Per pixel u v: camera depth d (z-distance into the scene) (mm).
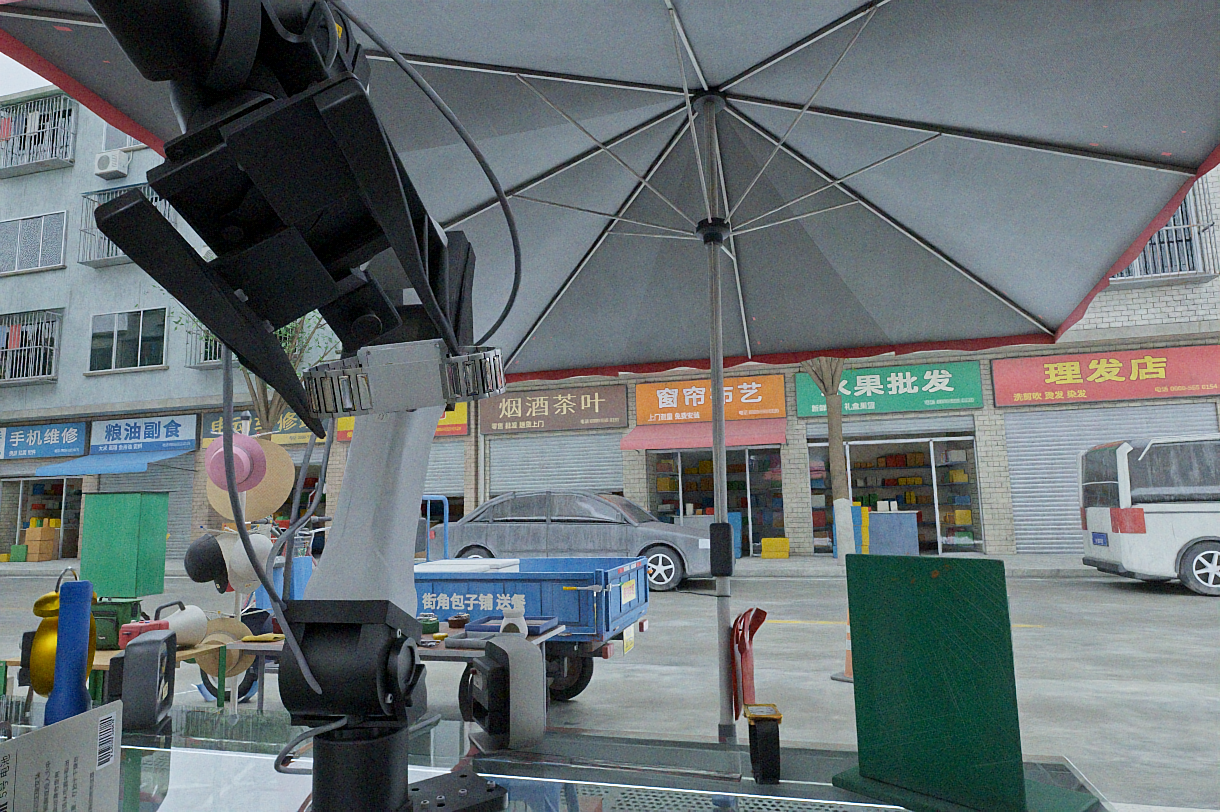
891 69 2311
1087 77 2075
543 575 3757
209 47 343
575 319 3965
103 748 522
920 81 2317
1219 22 1783
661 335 3998
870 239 3303
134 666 756
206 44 341
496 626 2762
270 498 3460
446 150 2582
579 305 3871
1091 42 1956
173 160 310
